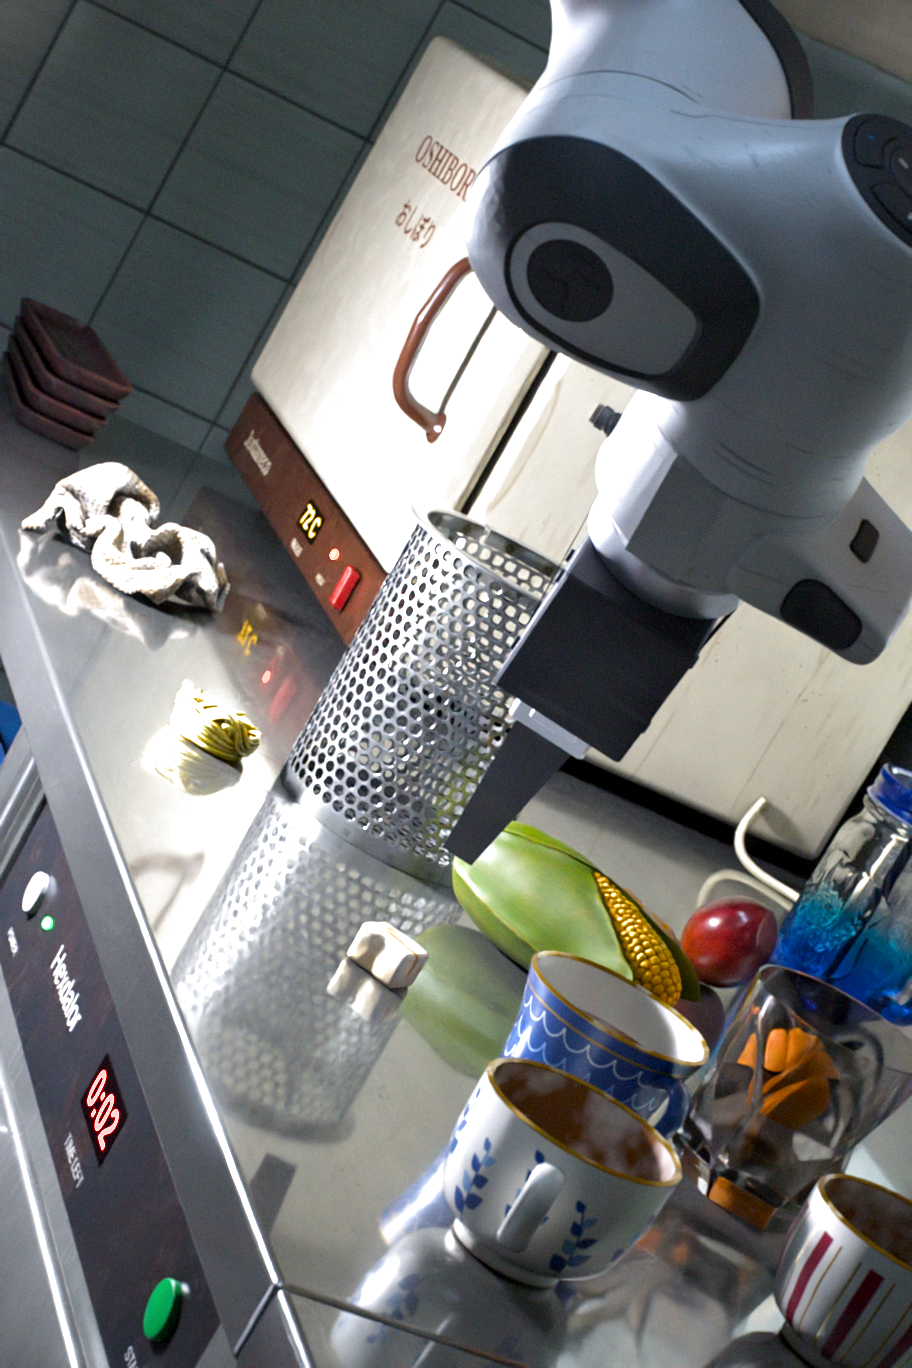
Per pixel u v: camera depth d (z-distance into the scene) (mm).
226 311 2851
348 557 1911
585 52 1098
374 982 1361
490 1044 1364
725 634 1894
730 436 1091
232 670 1734
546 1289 1135
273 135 2800
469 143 1997
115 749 1482
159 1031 1212
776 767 1937
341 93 2801
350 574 1874
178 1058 1182
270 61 2773
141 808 1419
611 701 1177
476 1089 1131
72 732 1477
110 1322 1254
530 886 1473
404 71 2810
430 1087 1274
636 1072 1240
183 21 2740
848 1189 1235
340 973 1349
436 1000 1383
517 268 1062
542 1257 1108
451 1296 1085
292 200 2827
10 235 2774
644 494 1122
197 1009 1219
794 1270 1191
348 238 2142
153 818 1414
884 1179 1477
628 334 1059
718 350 1058
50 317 2165
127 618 1720
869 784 1991
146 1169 1286
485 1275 1118
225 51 2760
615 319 1057
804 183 1032
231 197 2812
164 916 1300
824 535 1129
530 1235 1087
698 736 1915
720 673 1903
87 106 2747
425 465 1834
